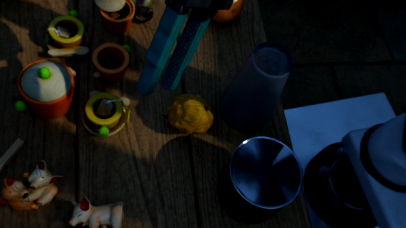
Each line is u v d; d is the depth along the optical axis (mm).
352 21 1967
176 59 481
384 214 675
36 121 651
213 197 644
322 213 825
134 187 630
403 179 666
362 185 716
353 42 1910
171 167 654
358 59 1870
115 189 624
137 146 660
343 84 1794
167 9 422
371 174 694
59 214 596
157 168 649
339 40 1902
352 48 1893
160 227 611
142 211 617
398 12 2043
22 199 546
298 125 930
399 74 1870
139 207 618
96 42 733
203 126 634
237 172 569
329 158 854
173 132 681
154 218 615
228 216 635
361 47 1904
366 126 959
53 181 571
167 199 631
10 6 735
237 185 561
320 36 1894
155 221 613
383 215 677
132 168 643
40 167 560
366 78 1830
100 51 681
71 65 704
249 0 837
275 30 1866
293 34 1873
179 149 670
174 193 636
